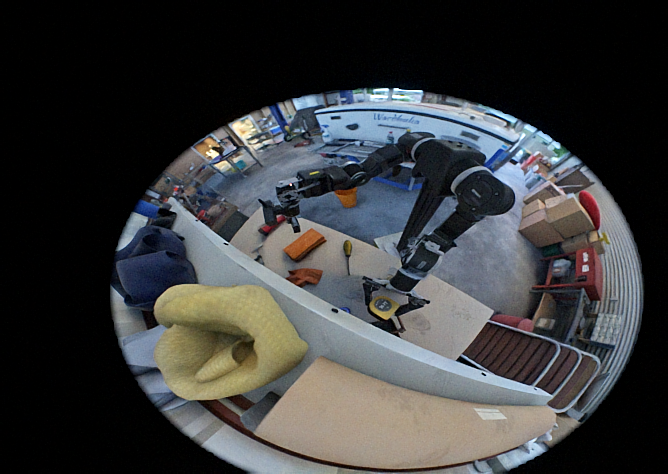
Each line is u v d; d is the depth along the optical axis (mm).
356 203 1346
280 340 91
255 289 109
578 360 214
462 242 1360
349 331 136
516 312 1332
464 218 235
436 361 156
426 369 134
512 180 1424
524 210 1318
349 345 135
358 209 1374
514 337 625
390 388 94
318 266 570
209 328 59
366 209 1374
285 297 137
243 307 76
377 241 878
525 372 427
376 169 232
